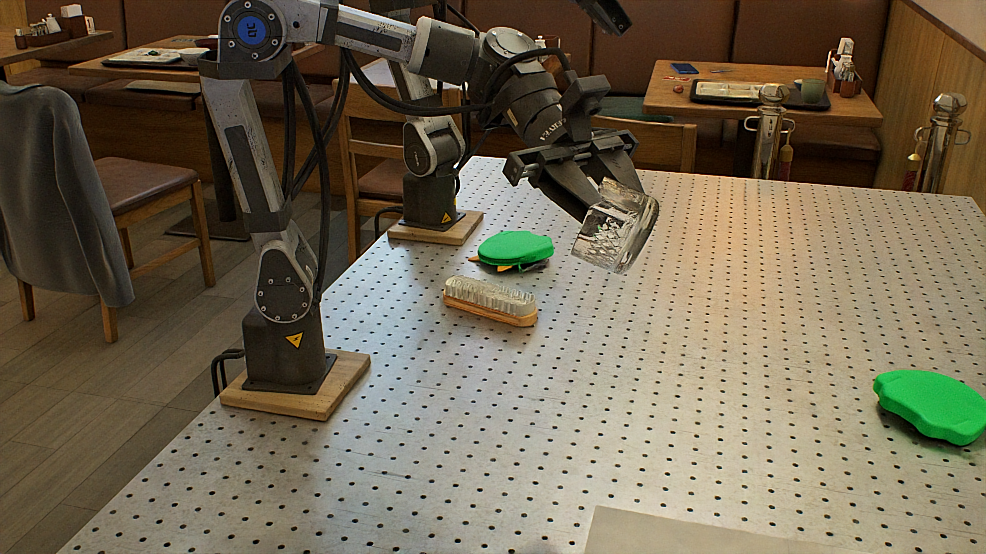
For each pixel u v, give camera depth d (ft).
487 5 12.624
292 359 3.216
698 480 2.850
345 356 3.491
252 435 3.075
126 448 7.315
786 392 3.341
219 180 11.725
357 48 2.804
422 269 4.388
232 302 9.844
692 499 2.762
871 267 4.424
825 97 8.734
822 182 11.262
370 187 9.135
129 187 9.051
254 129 2.876
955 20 8.130
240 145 2.880
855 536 2.608
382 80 9.634
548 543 2.577
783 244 4.701
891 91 10.681
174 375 8.393
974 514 2.700
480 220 4.977
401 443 3.037
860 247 4.665
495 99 2.856
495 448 3.008
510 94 2.788
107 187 9.035
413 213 4.814
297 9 2.710
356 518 2.676
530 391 3.344
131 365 8.564
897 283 4.249
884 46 11.464
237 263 10.845
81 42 12.110
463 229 4.763
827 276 4.322
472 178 5.728
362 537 2.599
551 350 3.635
